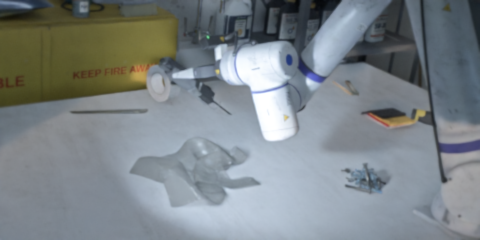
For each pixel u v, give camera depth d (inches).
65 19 98.13
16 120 84.01
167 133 85.43
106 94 104.02
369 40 141.59
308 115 96.47
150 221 65.97
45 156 76.05
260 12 138.56
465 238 68.60
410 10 59.88
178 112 92.16
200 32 128.35
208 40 70.41
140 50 104.50
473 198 60.87
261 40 135.03
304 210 71.30
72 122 85.31
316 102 101.72
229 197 72.08
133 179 73.39
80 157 76.76
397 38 147.40
